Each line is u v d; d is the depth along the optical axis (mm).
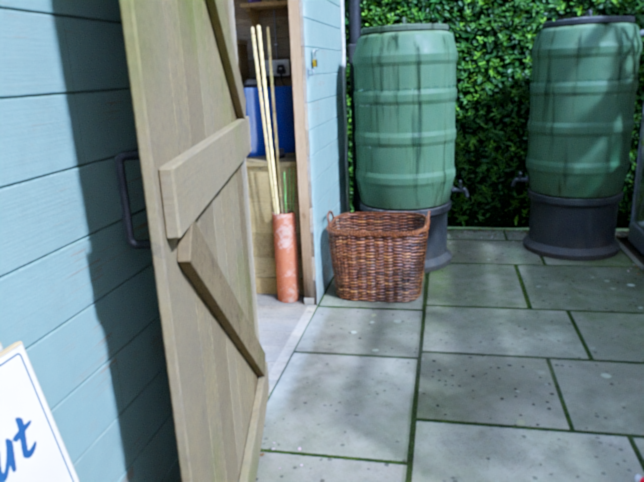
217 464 1032
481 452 1612
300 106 2430
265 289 2836
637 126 3467
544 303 2579
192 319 890
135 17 672
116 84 1016
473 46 3532
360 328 2413
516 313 2489
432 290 2785
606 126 2890
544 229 3188
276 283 2816
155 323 1167
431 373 2036
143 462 1129
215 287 982
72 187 900
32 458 606
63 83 876
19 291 791
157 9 768
